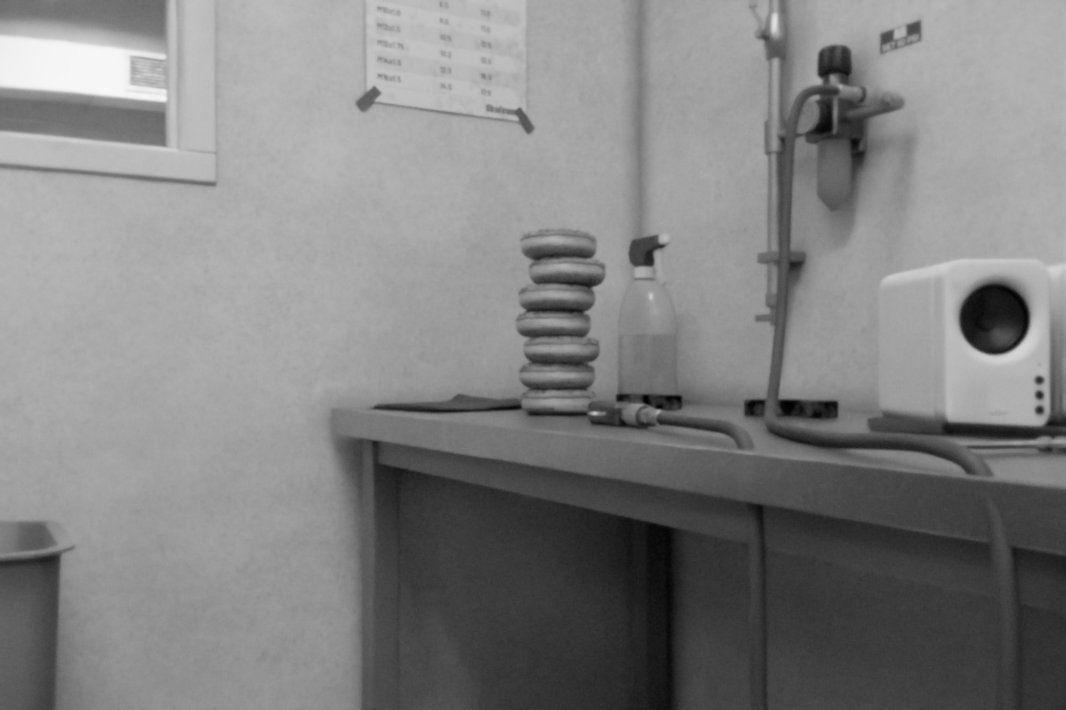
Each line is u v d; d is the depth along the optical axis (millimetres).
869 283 1475
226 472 1565
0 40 6856
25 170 1429
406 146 1711
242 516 1578
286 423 1611
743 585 1706
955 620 1355
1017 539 594
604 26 1908
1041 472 637
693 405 1693
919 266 1401
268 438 1597
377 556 1575
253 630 1587
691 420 970
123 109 7633
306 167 1627
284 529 1610
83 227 1466
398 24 1702
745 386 1697
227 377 1566
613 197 1920
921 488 651
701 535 1797
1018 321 1027
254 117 1586
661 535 1845
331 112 1647
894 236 1437
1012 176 1281
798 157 1594
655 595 1839
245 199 1579
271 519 1600
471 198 1772
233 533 1571
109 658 1484
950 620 1362
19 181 1425
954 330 1008
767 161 1653
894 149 1437
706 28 1782
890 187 1443
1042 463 694
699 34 1798
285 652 1612
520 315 1390
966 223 1338
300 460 1622
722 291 1745
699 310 1797
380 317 1688
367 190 1677
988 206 1310
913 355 1081
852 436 772
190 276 1539
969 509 621
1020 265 1010
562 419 1261
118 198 1489
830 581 1542
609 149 1915
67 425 1456
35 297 1436
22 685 1139
